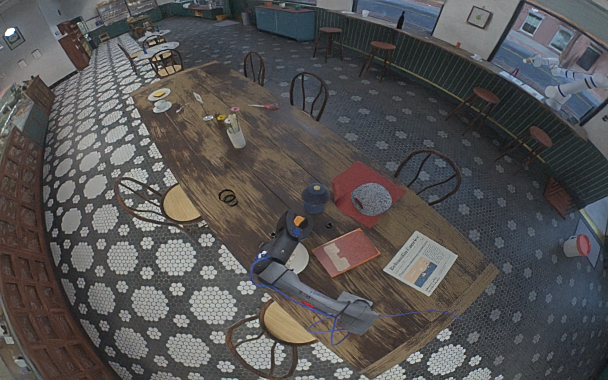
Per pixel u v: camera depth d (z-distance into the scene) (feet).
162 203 4.543
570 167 5.872
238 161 3.953
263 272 1.662
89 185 6.380
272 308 3.553
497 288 4.868
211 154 4.032
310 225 2.294
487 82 6.897
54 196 6.083
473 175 6.865
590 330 3.127
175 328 4.321
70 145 7.465
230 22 15.488
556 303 4.269
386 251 3.183
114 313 4.292
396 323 2.612
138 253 5.306
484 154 7.403
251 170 3.860
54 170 6.732
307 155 4.041
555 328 3.735
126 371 3.296
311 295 1.465
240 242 3.220
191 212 4.464
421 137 7.653
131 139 7.477
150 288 4.829
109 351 3.573
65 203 5.960
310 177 3.807
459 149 7.451
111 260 5.114
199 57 11.056
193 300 4.776
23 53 6.305
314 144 4.176
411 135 7.679
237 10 15.023
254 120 4.499
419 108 8.562
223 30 14.066
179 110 4.715
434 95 9.212
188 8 17.544
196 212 4.466
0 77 5.938
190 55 11.343
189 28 15.424
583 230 5.642
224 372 3.765
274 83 9.171
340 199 3.606
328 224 3.266
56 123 8.501
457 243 3.227
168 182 6.495
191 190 3.642
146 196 6.227
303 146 4.147
